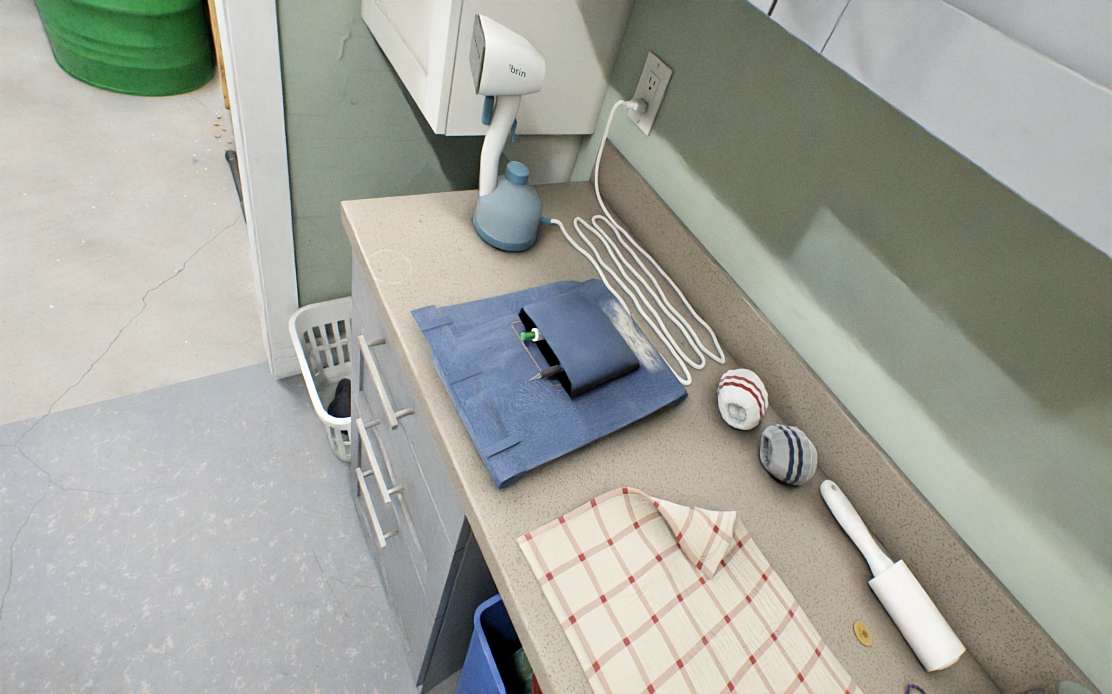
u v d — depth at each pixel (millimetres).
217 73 2512
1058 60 311
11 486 1209
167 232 1813
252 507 1348
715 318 905
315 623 1234
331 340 1628
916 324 660
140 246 1739
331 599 1277
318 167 1257
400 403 801
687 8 855
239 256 1851
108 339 1502
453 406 640
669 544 614
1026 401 583
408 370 672
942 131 356
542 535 569
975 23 332
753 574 627
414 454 791
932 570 682
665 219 958
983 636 647
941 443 661
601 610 538
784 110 752
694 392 802
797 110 736
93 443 1320
